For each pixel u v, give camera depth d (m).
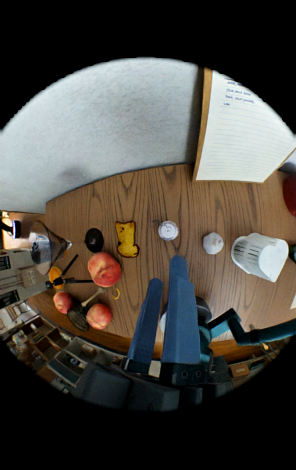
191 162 0.265
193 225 0.258
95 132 0.143
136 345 0.065
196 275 0.261
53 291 1.560
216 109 0.074
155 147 0.208
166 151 0.223
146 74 0.051
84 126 0.122
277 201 0.188
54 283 0.235
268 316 0.195
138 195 0.288
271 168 0.136
